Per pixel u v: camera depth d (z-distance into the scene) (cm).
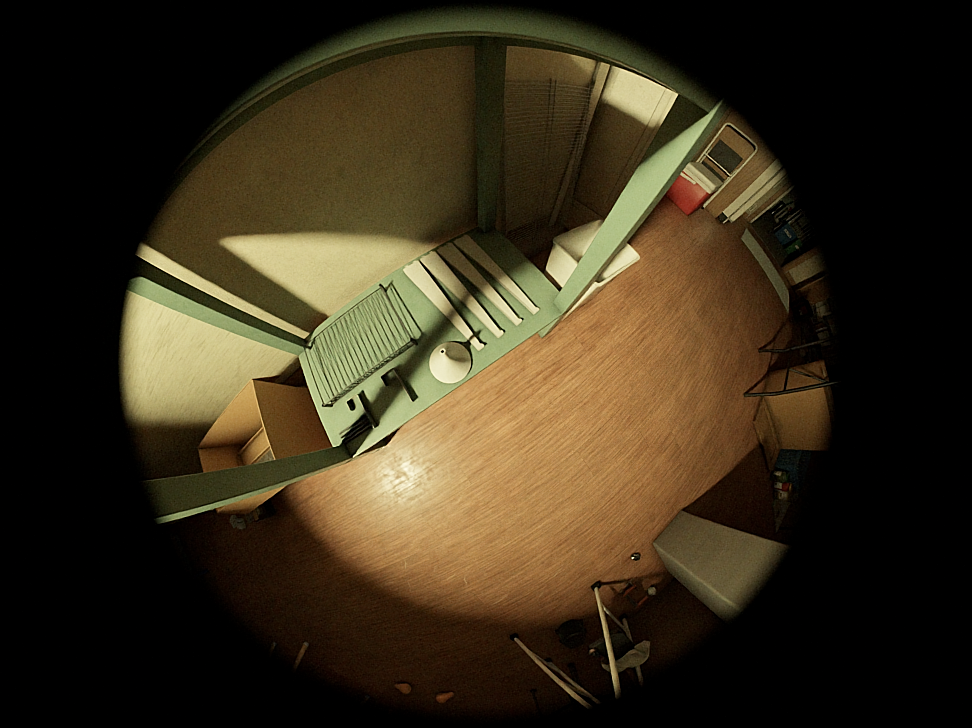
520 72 23.1
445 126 32.0
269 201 23.7
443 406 76.8
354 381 50.5
